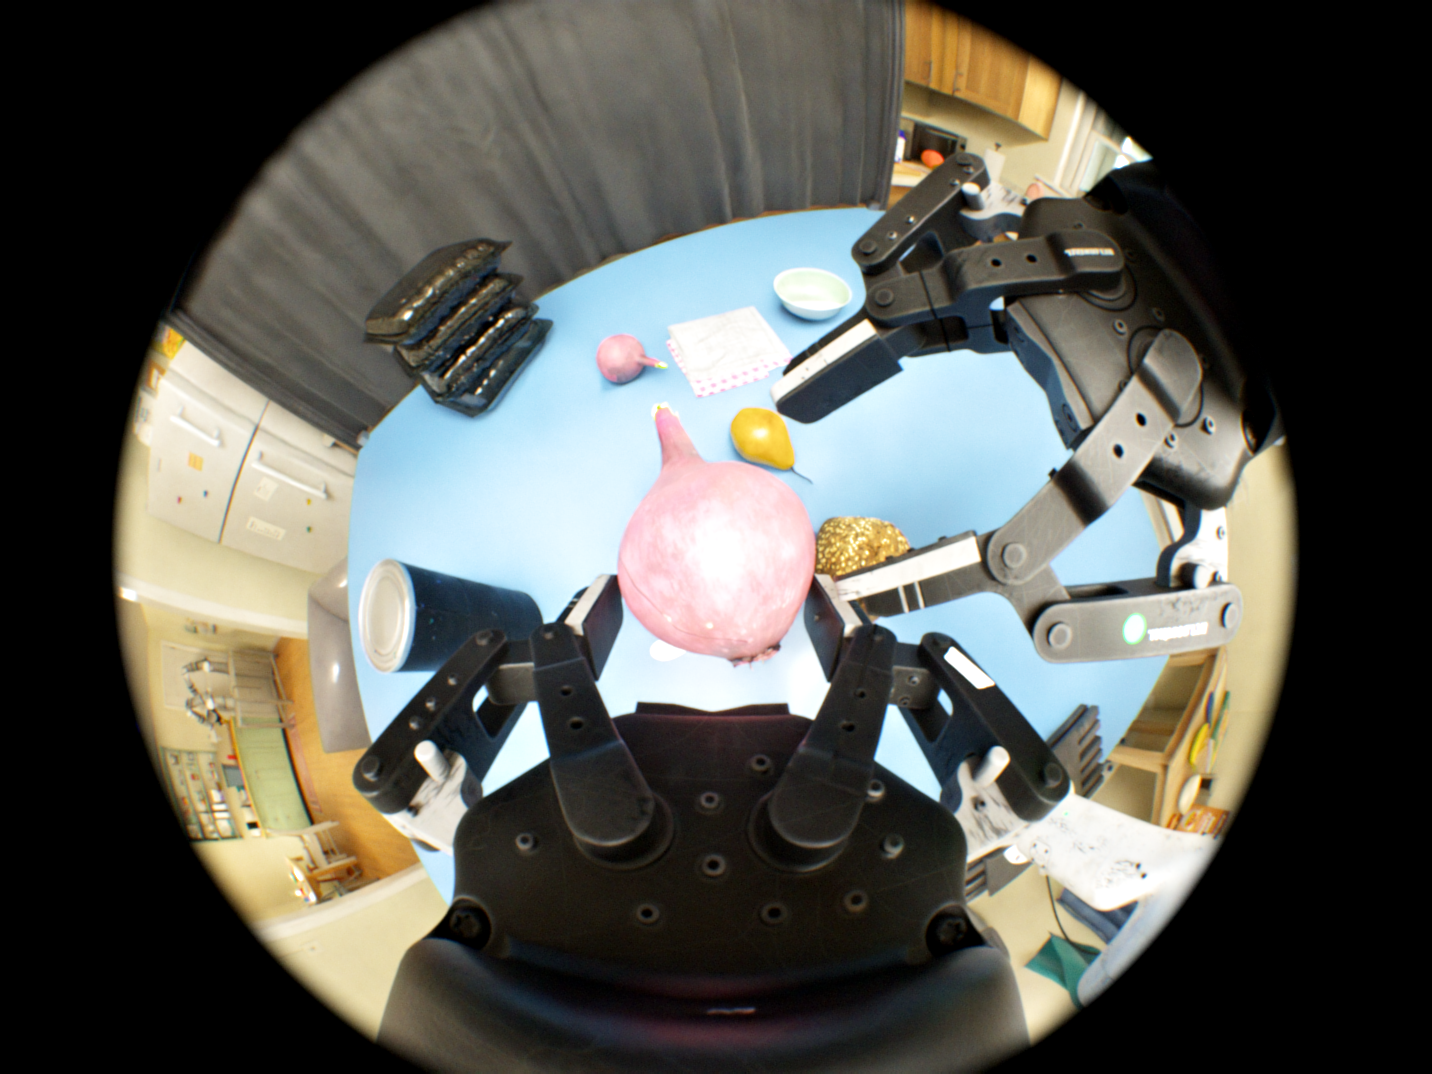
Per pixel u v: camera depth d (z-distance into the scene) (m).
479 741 0.062
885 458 0.375
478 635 0.077
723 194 0.479
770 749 0.052
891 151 0.342
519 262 0.482
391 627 0.198
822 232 0.514
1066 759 0.202
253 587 0.623
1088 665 0.258
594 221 0.474
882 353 0.072
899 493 0.363
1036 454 0.341
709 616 0.094
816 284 0.429
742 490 0.097
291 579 0.907
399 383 0.557
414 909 0.590
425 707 0.052
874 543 0.316
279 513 0.576
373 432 0.591
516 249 0.453
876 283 0.066
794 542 0.098
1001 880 0.173
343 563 0.707
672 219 0.528
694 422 0.423
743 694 0.338
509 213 0.368
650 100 0.224
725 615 0.094
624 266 0.554
